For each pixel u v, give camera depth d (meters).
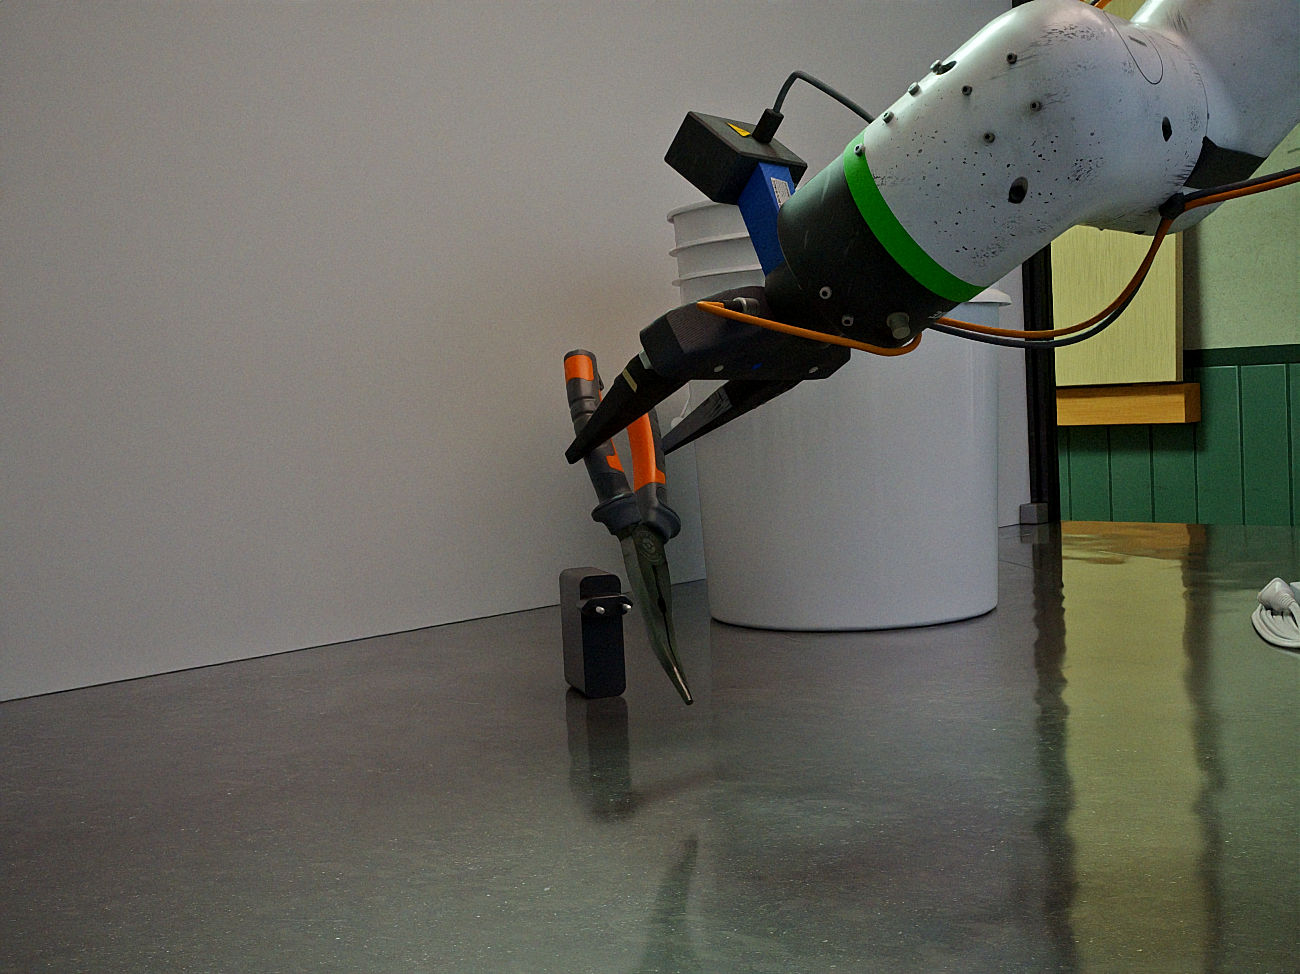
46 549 1.226
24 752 1.016
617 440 1.654
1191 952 0.569
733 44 1.778
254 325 1.353
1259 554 1.716
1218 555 1.725
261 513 1.359
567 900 0.663
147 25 1.283
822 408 1.314
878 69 1.965
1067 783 0.809
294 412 1.381
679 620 1.447
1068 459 3.446
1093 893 0.638
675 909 0.645
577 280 1.614
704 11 1.744
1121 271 3.221
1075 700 1.010
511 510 1.554
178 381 1.304
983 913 0.621
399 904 0.669
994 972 0.560
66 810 0.859
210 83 1.323
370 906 0.669
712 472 1.394
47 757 0.997
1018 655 1.181
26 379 1.215
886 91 1.977
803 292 0.845
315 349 1.396
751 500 1.354
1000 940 0.591
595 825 0.776
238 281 1.342
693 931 0.618
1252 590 1.451
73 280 1.240
